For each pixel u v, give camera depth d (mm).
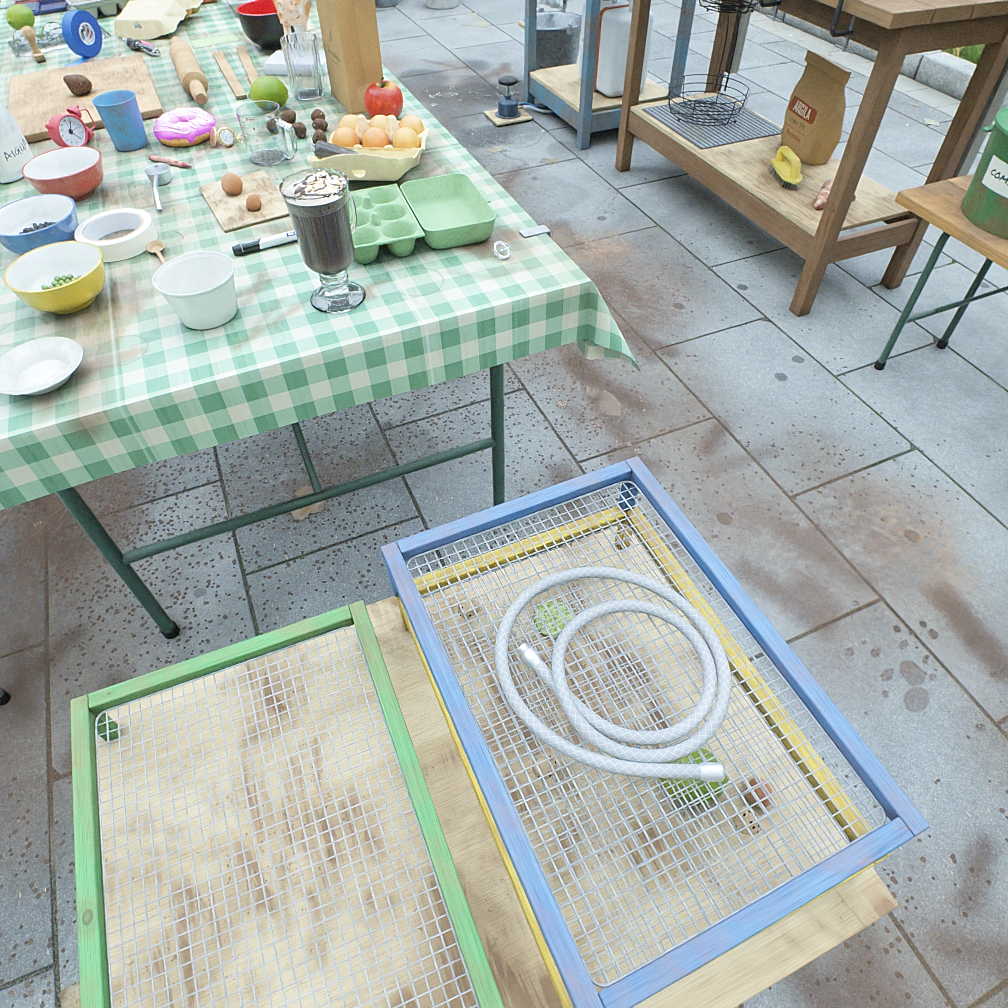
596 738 592
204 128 1150
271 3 1489
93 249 853
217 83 1356
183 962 620
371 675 722
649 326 2008
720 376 1861
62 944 1014
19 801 1151
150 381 755
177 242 949
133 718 773
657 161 2722
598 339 925
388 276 886
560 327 909
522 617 856
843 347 1942
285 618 1384
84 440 739
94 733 693
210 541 1511
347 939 633
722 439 1705
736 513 1552
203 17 1665
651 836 690
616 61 2664
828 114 2029
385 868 673
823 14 1627
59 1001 968
